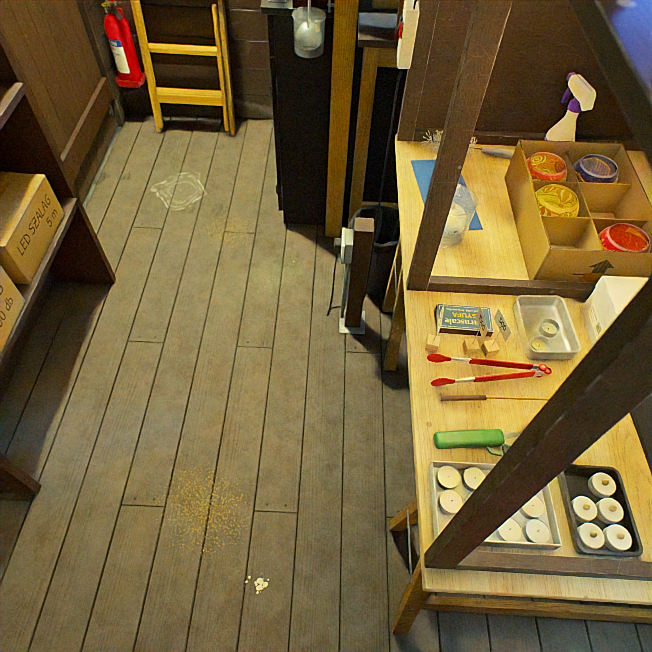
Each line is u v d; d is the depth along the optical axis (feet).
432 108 4.549
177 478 5.480
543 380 3.325
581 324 3.591
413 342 3.466
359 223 5.336
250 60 8.375
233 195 8.056
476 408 3.196
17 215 4.845
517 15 3.923
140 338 6.483
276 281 7.082
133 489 5.405
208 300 6.859
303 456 5.656
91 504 5.306
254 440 5.748
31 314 6.448
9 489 5.238
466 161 4.595
